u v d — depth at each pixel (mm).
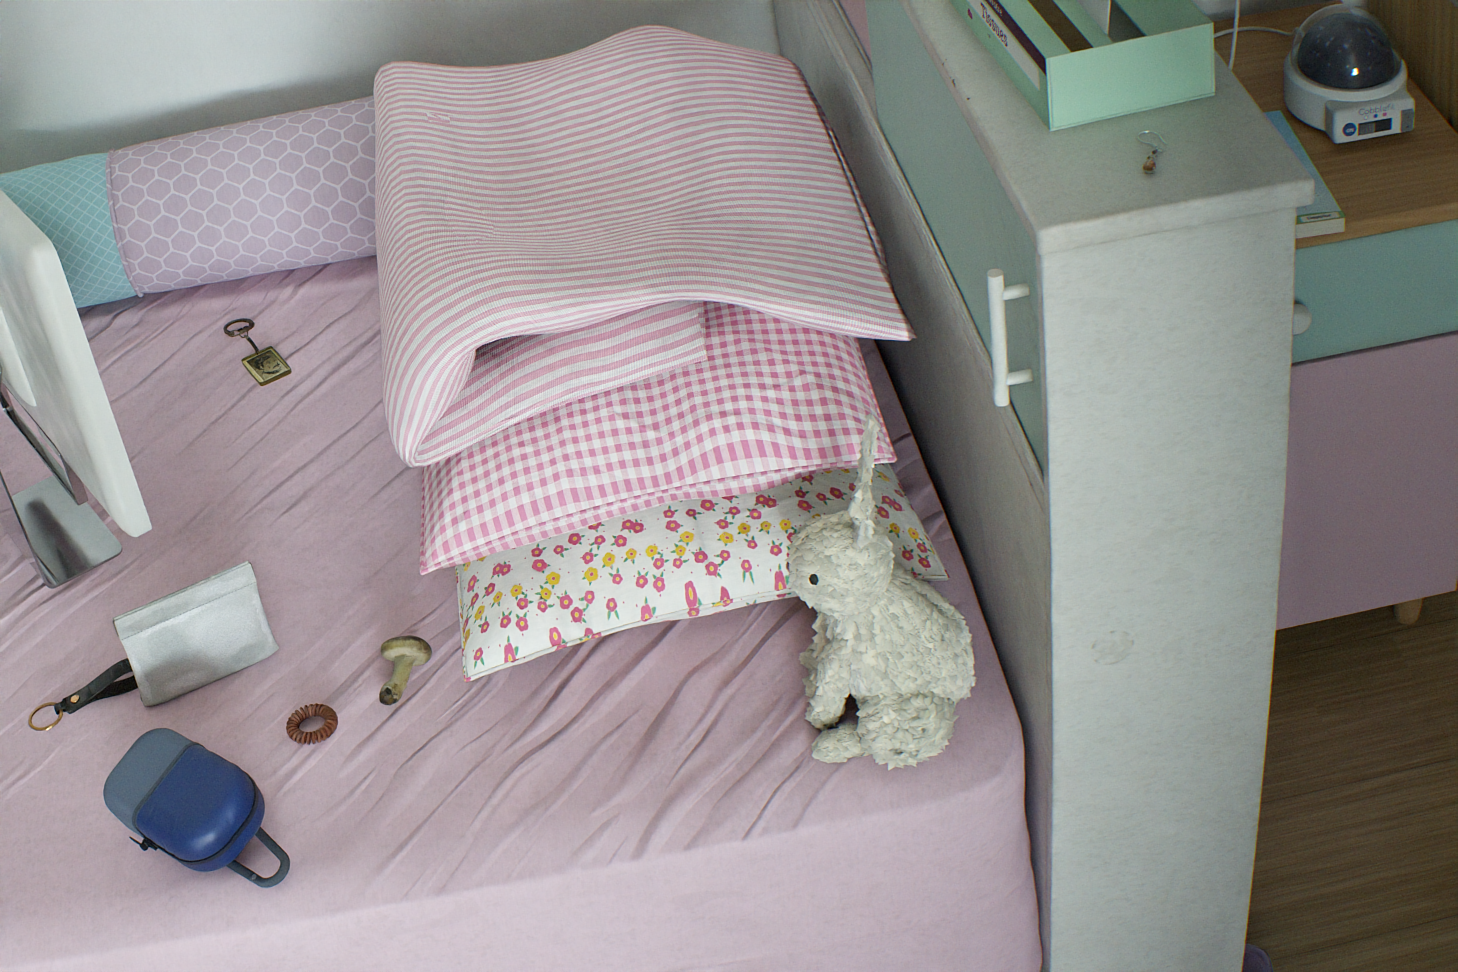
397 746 1663
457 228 1686
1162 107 1275
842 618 1501
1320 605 2143
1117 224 1205
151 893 1607
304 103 2270
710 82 1802
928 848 1522
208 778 1591
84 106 2270
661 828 1541
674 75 1815
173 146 2169
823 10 1889
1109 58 1254
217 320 2168
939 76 1435
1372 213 1860
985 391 1484
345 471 1937
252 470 1970
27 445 2084
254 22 2213
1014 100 1318
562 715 1642
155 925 1589
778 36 2184
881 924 1570
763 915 1563
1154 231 1207
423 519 1647
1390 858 1994
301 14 2208
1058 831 1519
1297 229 1853
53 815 1697
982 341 1485
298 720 1696
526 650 1649
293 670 1755
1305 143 1966
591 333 1590
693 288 1536
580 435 1580
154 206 2143
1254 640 1410
